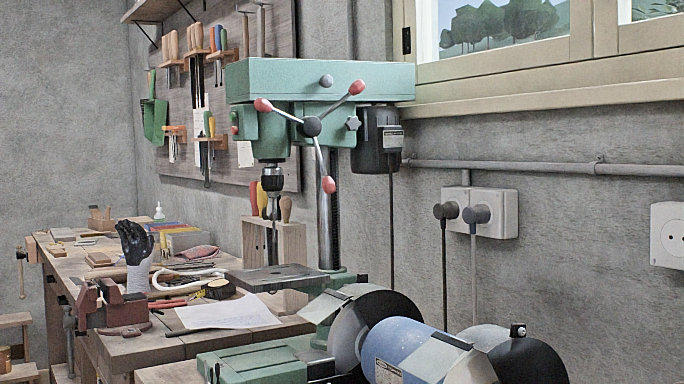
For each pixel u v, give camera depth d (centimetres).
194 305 179.5
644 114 95.5
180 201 321.1
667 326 94.4
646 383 98.0
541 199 114.1
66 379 322.8
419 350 88.9
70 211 398.6
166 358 143.9
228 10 236.3
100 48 398.1
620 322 101.4
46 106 390.7
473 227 119.2
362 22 162.3
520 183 118.3
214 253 254.7
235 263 240.0
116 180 405.8
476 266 130.3
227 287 185.3
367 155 137.7
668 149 92.5
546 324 114.9
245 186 241.1
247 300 180.9
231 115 126.2
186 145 294.7
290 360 130.9
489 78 126.6
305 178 196.2
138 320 156.9
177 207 326.8
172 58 287.3
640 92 92.4
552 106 106.7
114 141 404.0
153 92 323.1
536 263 116.1
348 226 175.0
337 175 136.4
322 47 181.6
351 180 172.0
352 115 133.8
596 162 101.4
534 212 115.7
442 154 137.6
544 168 110.4
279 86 124.0
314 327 160.9
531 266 117.2
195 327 153.1
